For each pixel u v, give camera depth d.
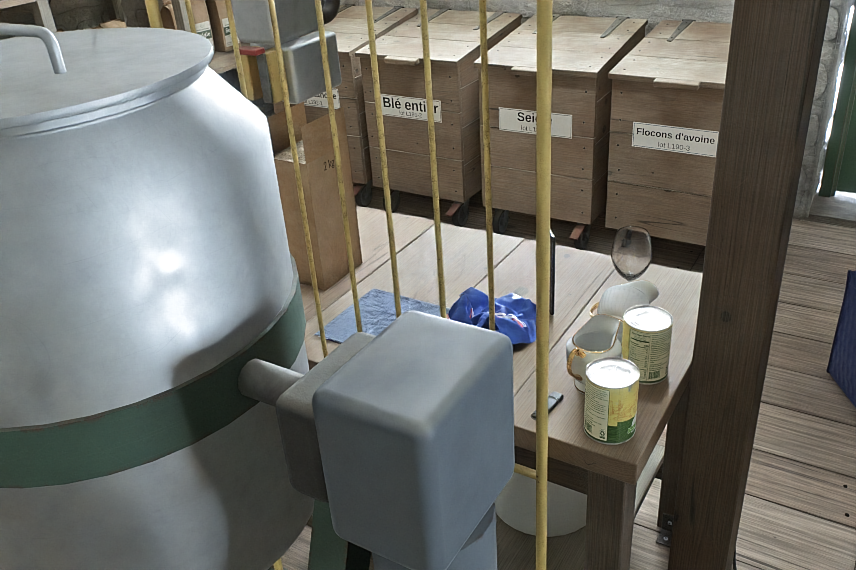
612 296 1.355
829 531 1.765
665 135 2.593
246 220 0.693
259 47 1.334
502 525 1.594
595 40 2.845
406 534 0.591
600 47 2.782
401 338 0.632
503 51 2.871
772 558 1.713
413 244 1.752
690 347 1.343
